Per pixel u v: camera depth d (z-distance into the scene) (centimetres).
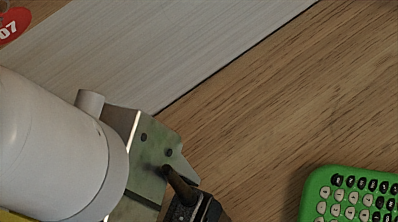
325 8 92.2
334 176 85.1
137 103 87.6
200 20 81.1
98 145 59.3
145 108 89.6
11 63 68.4
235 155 89.3
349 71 90.0
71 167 56.5
